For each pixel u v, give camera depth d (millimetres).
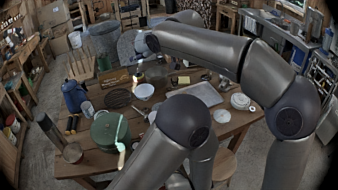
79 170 665
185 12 346
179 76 1177
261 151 1417
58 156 714
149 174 248
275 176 182
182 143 243
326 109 1141
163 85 1079
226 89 997
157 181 254
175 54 305
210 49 237
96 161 711
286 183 167
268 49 186
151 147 253
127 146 779
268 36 1883
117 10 2297
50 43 3030
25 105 1737
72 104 904
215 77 1147
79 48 3524
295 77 166
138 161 258
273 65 174
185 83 1099
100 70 1249
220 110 916
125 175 264
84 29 4421
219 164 974
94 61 1461
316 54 1170
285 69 169
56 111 2006
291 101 153
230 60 213
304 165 156
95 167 685
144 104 991
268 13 2148
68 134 825
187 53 275
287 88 161
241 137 1031
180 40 278
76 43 3442
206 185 378
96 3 5538
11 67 1676
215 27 3154
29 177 1190
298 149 152
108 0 5641
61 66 2968
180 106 248
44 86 2491
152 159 248
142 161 254
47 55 3179
